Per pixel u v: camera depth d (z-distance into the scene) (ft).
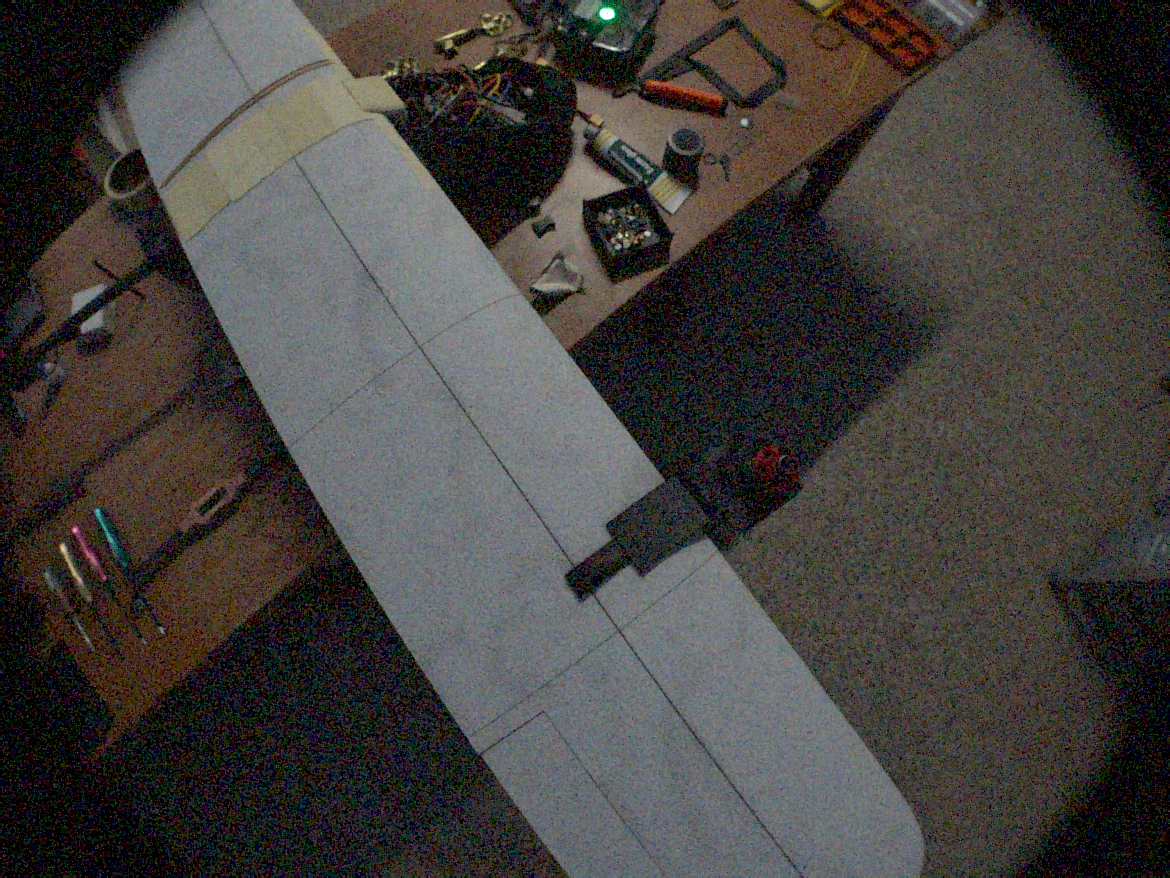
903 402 4.691
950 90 5.646
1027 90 5.815
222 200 1.518
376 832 3.662
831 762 1.188
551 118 2.024
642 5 2.328
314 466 1.367
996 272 5.093
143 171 2.148
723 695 1.209
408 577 1.299
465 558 1.288
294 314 1.431
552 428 1.348
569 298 2.125
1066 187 5.475
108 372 1.936
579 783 1.190
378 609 4.028
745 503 1.383
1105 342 5.029
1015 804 3.958
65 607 1.681
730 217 2.260
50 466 1.835
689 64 2.434
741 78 2.447
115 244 2.060
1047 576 4.424
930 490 4.526
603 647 1.231
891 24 2.627
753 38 2.510
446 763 3.815
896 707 4.103
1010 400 4.779
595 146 2.220
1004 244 5.184
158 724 3.640
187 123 1.593
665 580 1.269
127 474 1.856
